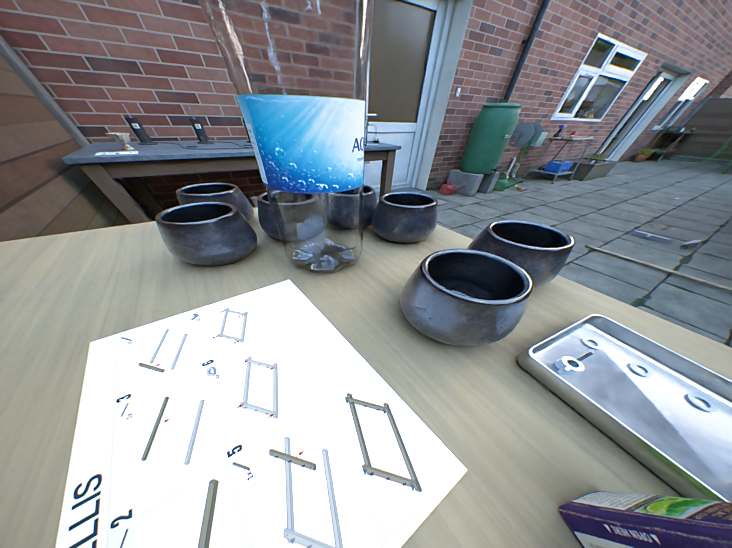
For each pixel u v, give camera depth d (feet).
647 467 0.367
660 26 10.721
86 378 0.468
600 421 0.402
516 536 0.306
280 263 0.849
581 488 0.349
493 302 0.416
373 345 0.556
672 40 11.931
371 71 6.855
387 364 0.514
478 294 0.663
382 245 0.989
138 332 0.568
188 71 4.630
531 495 0.340
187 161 3.854
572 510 0.308
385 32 6.375
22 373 0.475
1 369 0.481
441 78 7.782
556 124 11.985
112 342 0.541
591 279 4.930
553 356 0.531
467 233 6.749
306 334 0.576
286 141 0.468
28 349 0.522
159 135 5.053
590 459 0.379
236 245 0.772
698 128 20.821
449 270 0.653
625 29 9.755
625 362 0.522
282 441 0.387
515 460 0.375
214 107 5.178
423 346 0.557
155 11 3.984
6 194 2.237
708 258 5.856
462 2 6.434
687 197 10.838
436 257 0.561
